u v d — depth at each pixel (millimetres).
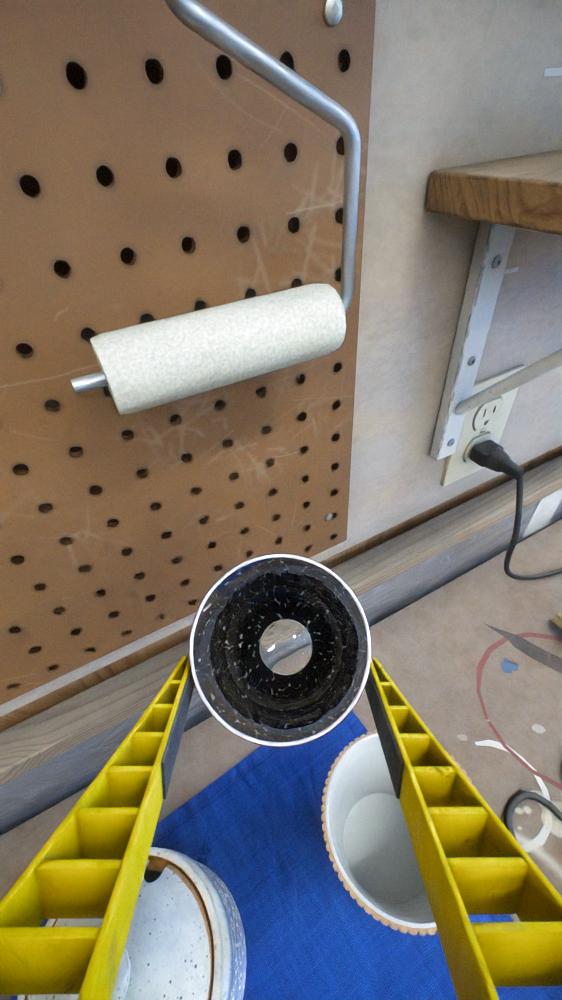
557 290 343
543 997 276
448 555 481
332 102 142
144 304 180
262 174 172
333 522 343
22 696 323
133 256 188
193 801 369
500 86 222
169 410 215
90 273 164
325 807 268
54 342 172
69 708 344
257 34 147
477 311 296
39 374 177
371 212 229
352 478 360
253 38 147
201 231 174
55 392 184
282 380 237
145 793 115
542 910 97
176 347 155
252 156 167
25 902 95
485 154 241
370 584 422
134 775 122
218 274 187
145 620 303
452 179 219
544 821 343
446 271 277
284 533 321
